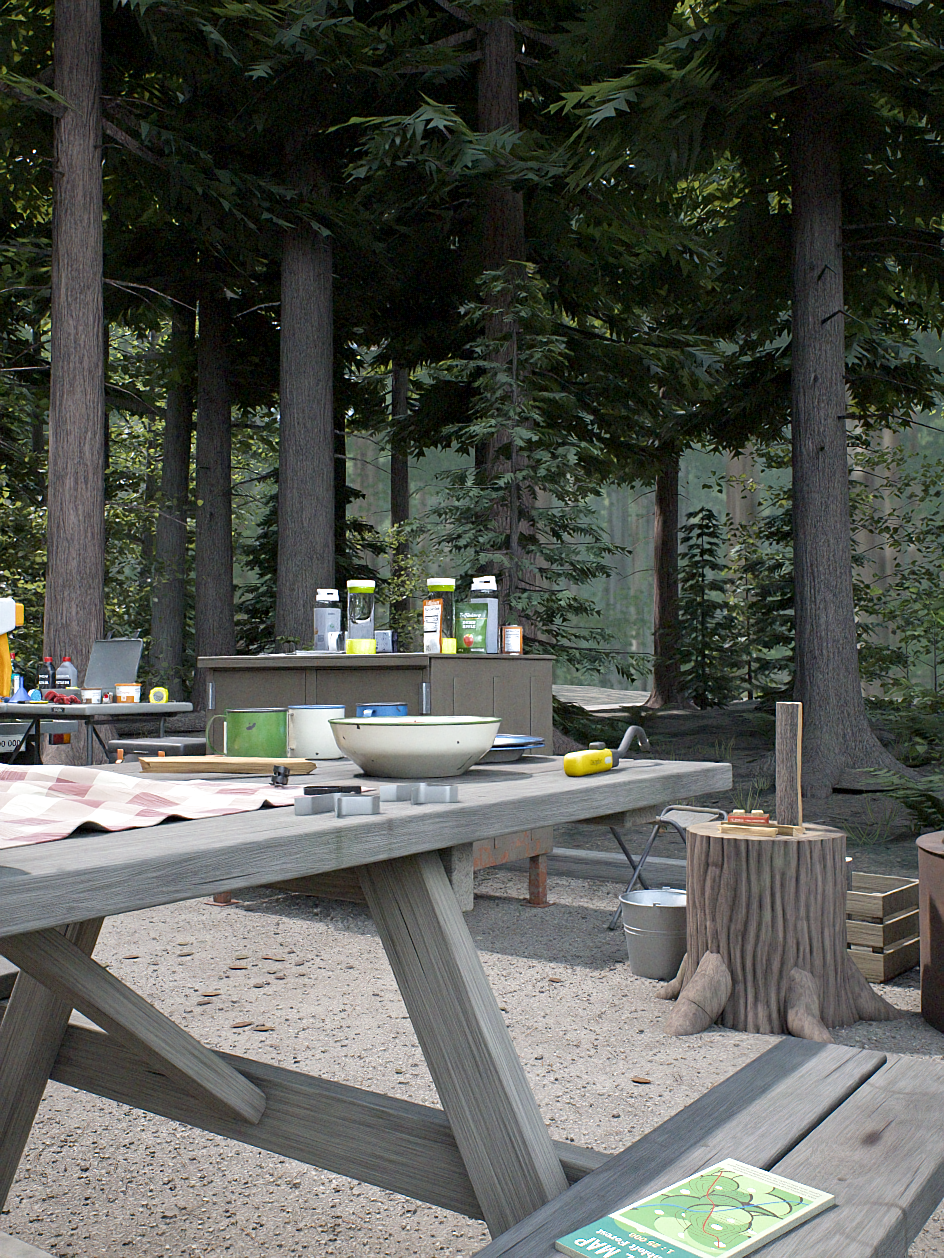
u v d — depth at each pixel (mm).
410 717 1635
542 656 4441
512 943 3833
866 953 3332
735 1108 1184
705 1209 945
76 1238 1831
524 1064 2632
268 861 935
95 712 5116
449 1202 1236
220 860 894
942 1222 1872
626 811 1560
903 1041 2795
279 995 3216
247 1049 2757
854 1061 1325
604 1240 894
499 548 8188
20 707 5358
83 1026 1602
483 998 1191
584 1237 899
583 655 7334
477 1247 1799
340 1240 1823
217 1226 1870
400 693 3977
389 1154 1285
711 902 2971
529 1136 1141
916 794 5520
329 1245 1807
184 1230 1853
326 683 4174
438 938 1206
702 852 2998
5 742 6306
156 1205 1943
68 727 6636
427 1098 2434
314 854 978
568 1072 2580
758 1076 1278
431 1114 1274
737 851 2928
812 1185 1005
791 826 2993
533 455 7512
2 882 747
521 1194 1139
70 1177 2055
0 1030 1646
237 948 3778
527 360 7987
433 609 4081
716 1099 1209
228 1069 1350
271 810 1121
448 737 1429
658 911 3345
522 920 4177
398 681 3983
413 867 1227
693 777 1578
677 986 3161
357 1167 1311
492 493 7490
